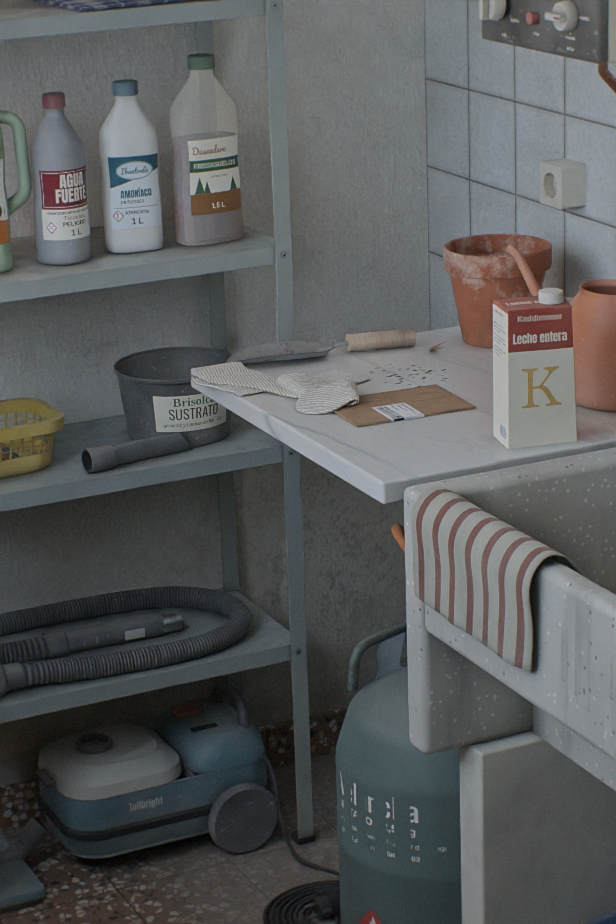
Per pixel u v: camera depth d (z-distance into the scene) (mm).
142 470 3582
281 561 4083
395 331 3512
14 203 3472
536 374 3010
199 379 3388
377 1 3878
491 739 3017
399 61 3925
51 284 3436
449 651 2945
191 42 3754
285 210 3566
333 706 4210
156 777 3775
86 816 3746
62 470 3591
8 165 3674
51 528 3873
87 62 3686
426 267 4053
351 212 3961
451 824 3163
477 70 3788
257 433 3739
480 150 3822
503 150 3753
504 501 2921
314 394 3249
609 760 2867
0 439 3519
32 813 3986
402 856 3193
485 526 2724
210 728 3861
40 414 3654
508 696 3004
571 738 2945
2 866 3785
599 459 2979
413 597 2925
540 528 2956
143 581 3974
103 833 3753
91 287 3465
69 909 3705
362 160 3944
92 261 3524
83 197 3493
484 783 2997
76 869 3833
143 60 3726
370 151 3946
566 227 3615
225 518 3975
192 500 3974
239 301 3913
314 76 3864
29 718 3949
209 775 3816
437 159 3961
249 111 3830
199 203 3572
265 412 3227
